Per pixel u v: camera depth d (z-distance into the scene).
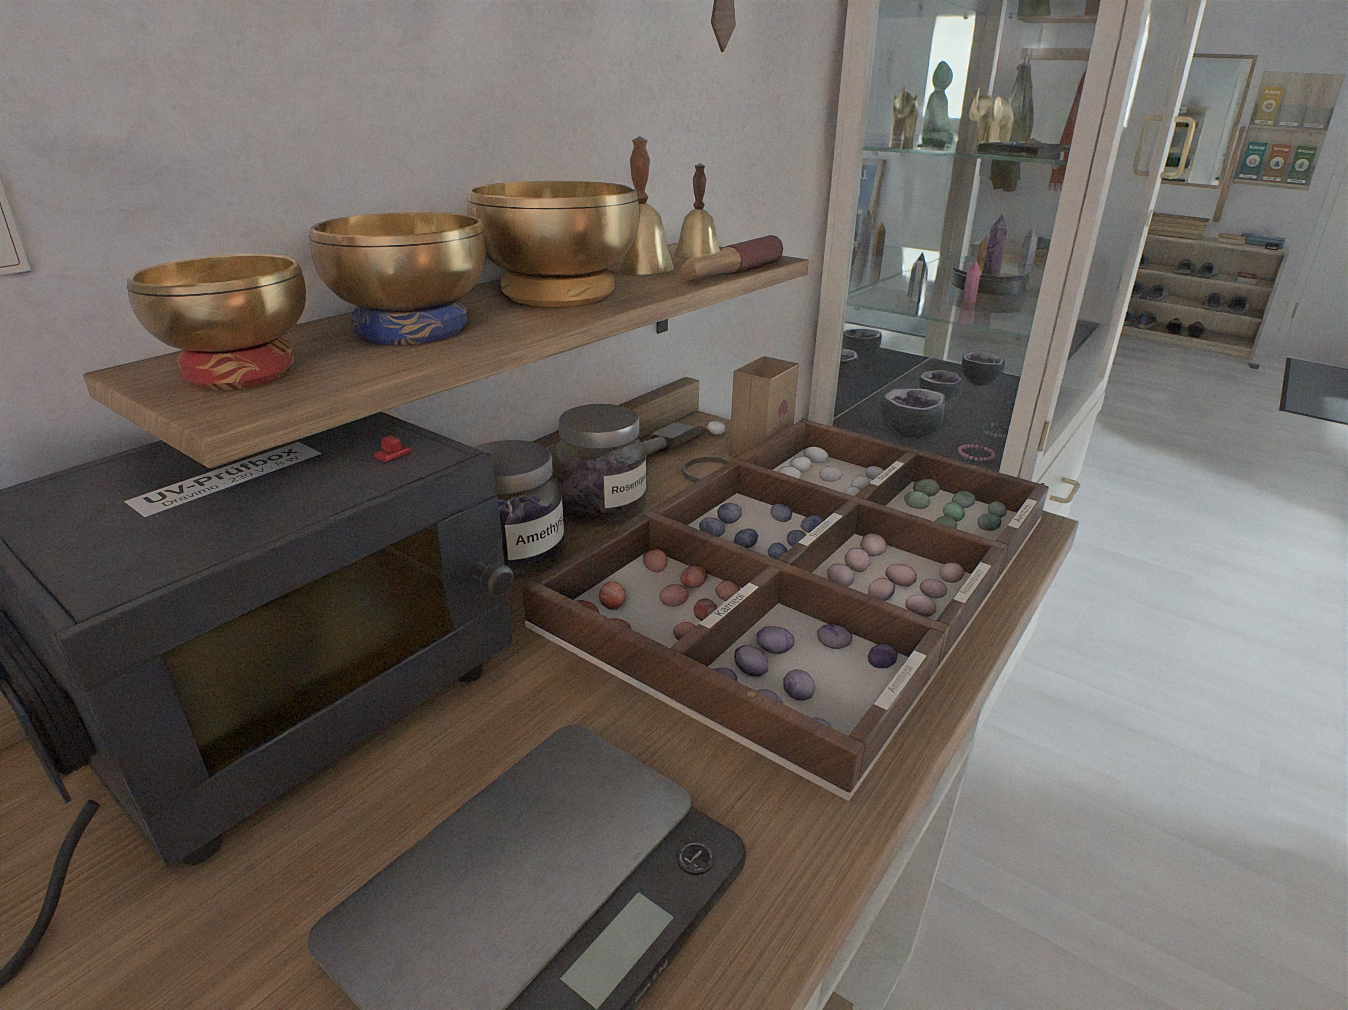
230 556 0.386
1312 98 4.106
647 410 0.988
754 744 0.520
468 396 0.779
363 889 0.400
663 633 0.626
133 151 0.487
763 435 0.907
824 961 0.404
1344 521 2.717
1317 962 1.272
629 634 0.566
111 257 0.495
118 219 0.492
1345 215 4.194
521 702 0.560
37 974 0.371
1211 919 1.351
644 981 0.367
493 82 0.691
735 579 0.685
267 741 0.427
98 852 0.436
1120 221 1.245
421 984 0.356
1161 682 1.931
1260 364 4.440
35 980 0.368
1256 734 1.767
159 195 0.507
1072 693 1.894
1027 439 1.192
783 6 1.007
